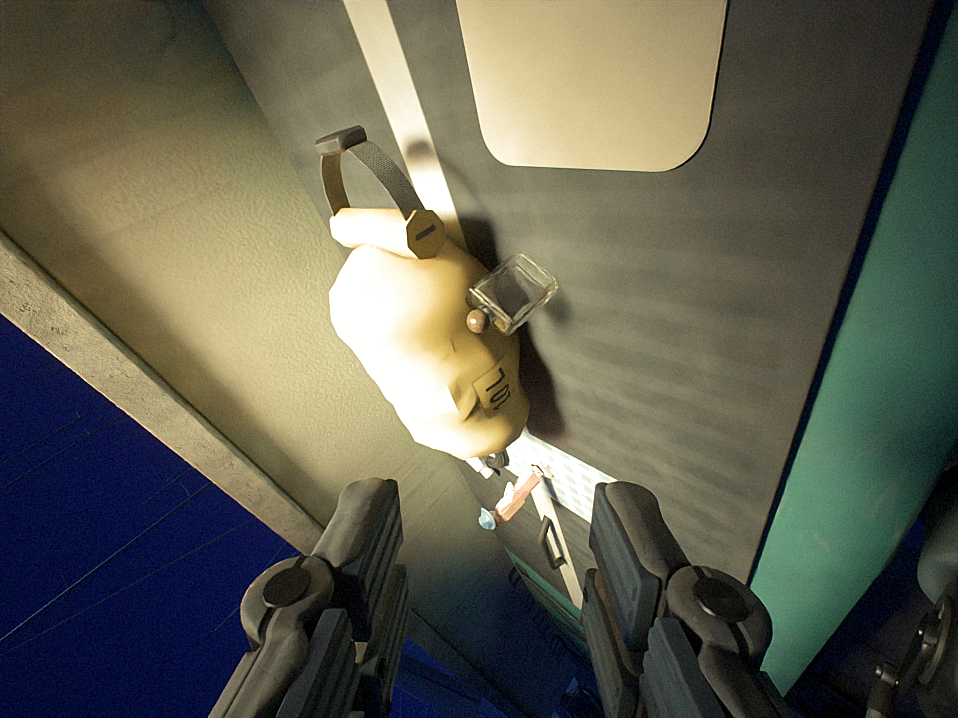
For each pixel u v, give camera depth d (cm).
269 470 79.5
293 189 68.1
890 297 19.7
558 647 237.1
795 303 21.3
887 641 156.2
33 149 47.5
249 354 70.8
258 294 69.0
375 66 32.2
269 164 64.6
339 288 35.1
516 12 21.8
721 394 28.6
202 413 68.3
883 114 15.0
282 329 73.5
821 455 27.7
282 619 6.2
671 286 25.9
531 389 48.1
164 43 52.5
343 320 34.4
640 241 25.4
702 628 6.0
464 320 33.8
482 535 142.1
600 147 23.2
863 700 193.0
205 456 66.8
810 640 45.8
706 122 18.9
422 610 129.7
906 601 137.5
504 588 166.0
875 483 27.5
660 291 26.7
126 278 56.5
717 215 21.3
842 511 30.3
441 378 34.9
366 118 37.3
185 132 56.4
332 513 93.4
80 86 48.6
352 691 6.6
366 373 88.9
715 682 5.3
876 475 27.0
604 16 19.1
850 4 14.0
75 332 51.6
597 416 41.7
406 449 104.1
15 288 47.0
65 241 51.4
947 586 37.3
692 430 33.0
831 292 19.9
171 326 61.7
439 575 130.7
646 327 29.5
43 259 50.5
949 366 20.8
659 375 31.7
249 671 5.7
